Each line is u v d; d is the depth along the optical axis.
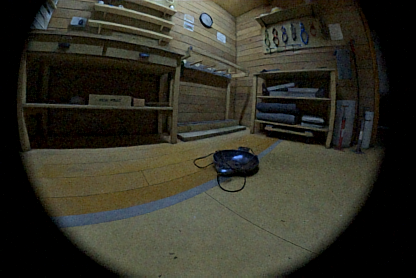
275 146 1.037
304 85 1.327
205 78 1.767
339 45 0.882
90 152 0.603
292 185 0.442
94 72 0.885
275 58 1.642
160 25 1.206
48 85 0.581
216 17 1.842
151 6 1.069
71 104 0.560
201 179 0.556
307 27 1.175
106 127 0.995
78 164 0.435
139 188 0.421
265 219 0.282
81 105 0.585
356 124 0.718
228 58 2.074
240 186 0.495
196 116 1.706
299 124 1.190
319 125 0.939
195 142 1.140
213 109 1.906
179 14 1.404
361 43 0.640
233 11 2.002
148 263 0.131
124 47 0.723
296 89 1.130
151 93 1.291
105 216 0.228
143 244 0.180
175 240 0.215
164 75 1.323
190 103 1.630
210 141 1.196
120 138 0.994
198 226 0.275
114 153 0.687
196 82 1.670
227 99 2.061
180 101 1.533
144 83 1.232
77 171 0.381
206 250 0.189
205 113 1.807
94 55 0.624
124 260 0.119
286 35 1.421
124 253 0.137
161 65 0.942
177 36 1.427
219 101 1.981
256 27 1.849
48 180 0.233
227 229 0.262
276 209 0.317
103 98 0.688
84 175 0.377
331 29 0.914
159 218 0.288
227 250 0.187
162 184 0.482
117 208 0.280
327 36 0.954
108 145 0.788
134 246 0.166
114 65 0.826
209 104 1.847
